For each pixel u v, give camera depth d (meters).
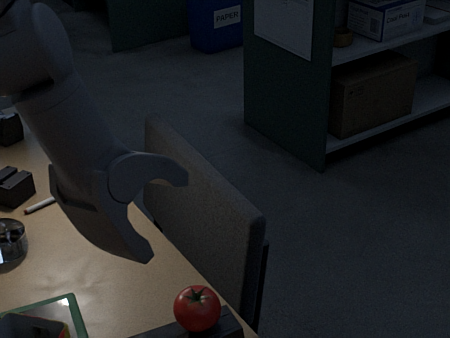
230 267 1.046
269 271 2.081
